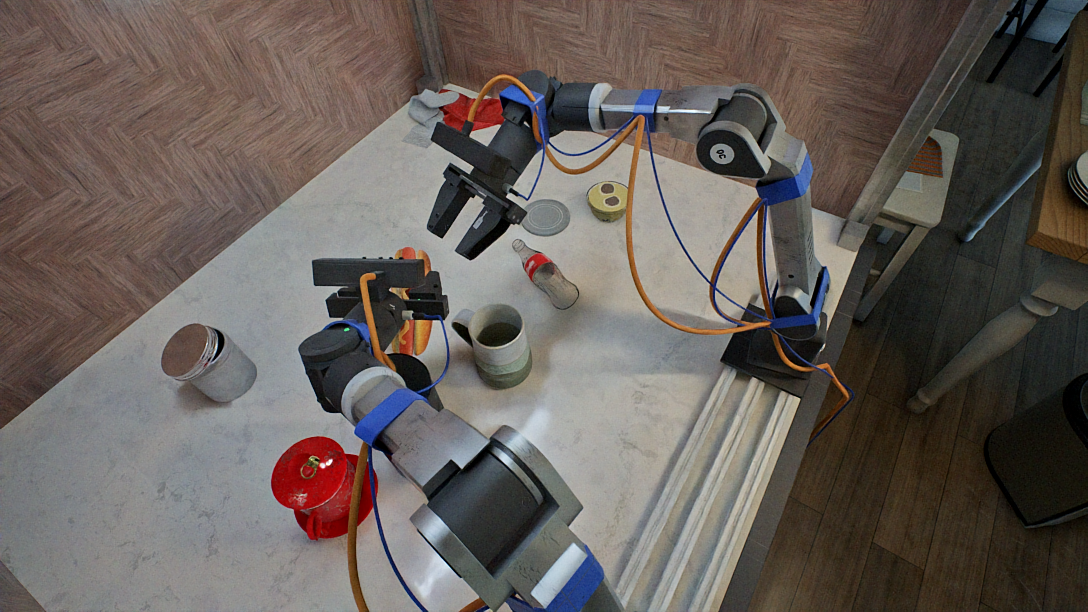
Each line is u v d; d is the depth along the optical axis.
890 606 1.307
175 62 0.858
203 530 0.756
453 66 1.329
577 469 0.785
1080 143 1.137
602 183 1.062
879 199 0.942
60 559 0.742
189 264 1.020
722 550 0.698
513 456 0.371
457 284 0.995
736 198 1.095
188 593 0.710
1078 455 1.233
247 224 1.091
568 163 1.179
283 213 1.125
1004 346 1.256
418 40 1.273
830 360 0.875
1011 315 1.212
